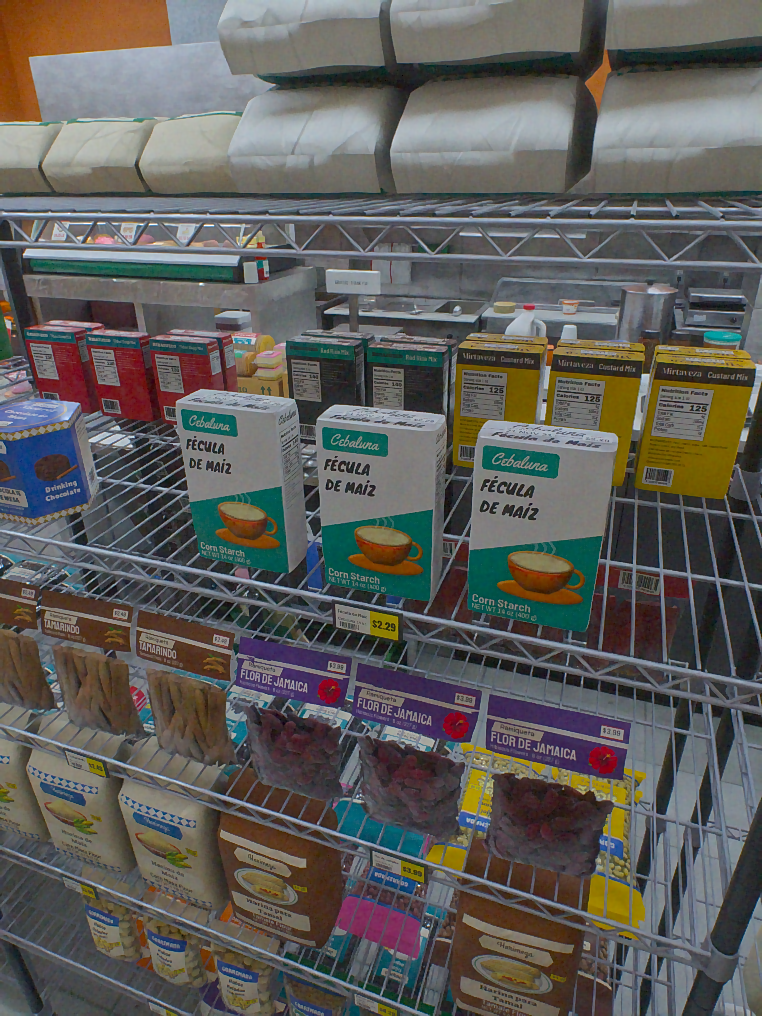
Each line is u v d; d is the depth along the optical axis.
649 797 2.113
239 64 0.633
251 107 0.669
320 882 0.901
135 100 4.494
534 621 0.571
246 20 0.607
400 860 0.746
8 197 0.834
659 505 0.771
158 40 5.244
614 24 0.513
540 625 0.571
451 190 0.620
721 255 4.581
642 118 0.541
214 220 0.492
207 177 0.730
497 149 0.573
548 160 0.565
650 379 0.792
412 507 0.562
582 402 0.785
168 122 0.753
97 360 1.028
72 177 0.792
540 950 0.778
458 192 0.620
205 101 4.337
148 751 0.973
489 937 0.792
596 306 4.543
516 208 0.556
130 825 0.975
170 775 0.947
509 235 4.718
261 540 0.638
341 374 0.884
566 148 0.554
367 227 5.222
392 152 0.604
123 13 5.246
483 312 4.841
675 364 0.733
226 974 1.102
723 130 0.516
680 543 2.116
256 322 2.946
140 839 0.982
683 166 0.537
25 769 1.046
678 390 0.743
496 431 0.525
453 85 0.603
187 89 4.342
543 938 0.775
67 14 5.401
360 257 0.467
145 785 0.868
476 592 0.579
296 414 0.608
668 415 0.758
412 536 0.575
